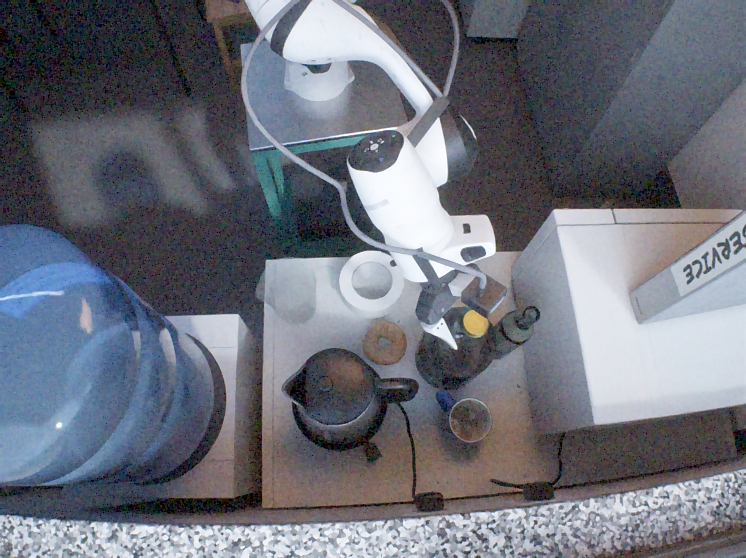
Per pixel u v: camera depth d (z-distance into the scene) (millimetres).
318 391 703
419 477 868
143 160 2101
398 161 510
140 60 2339
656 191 1971
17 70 2315
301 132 1165
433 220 559
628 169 1903
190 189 2051
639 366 685
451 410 823
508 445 895
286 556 460
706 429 913
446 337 676
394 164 509
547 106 2047
